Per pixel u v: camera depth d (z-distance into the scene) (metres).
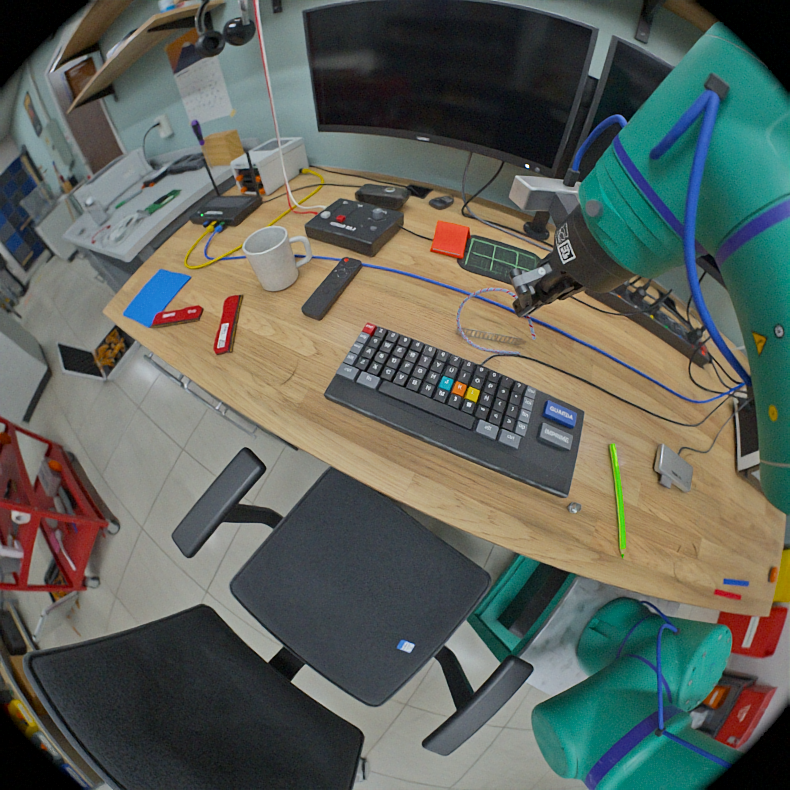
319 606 0.513
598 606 0.416
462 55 0.253
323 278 0.500
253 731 0.207
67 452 0.991
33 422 1.132
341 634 0.485
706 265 0.322
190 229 0.612
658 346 0.452
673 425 0.382
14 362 0.904
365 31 0.244
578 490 0.348
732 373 0.433
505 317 0.464
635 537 0.313
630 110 0.204
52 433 1.108
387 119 0.423
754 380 0.073
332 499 0.607
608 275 0.173
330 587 0.531
